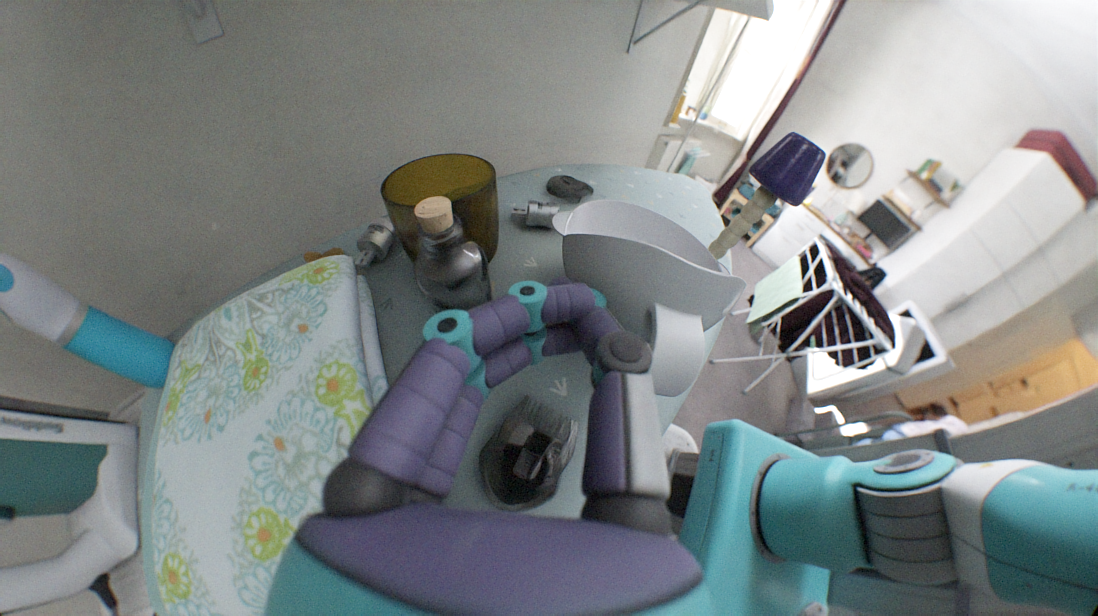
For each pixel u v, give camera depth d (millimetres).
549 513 90
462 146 252
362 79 129
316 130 130
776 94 1045
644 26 247
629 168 392
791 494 120
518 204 255
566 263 122
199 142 59
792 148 84
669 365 75
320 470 55
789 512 109
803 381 962
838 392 774
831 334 706
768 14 132
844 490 79
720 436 229
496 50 183
